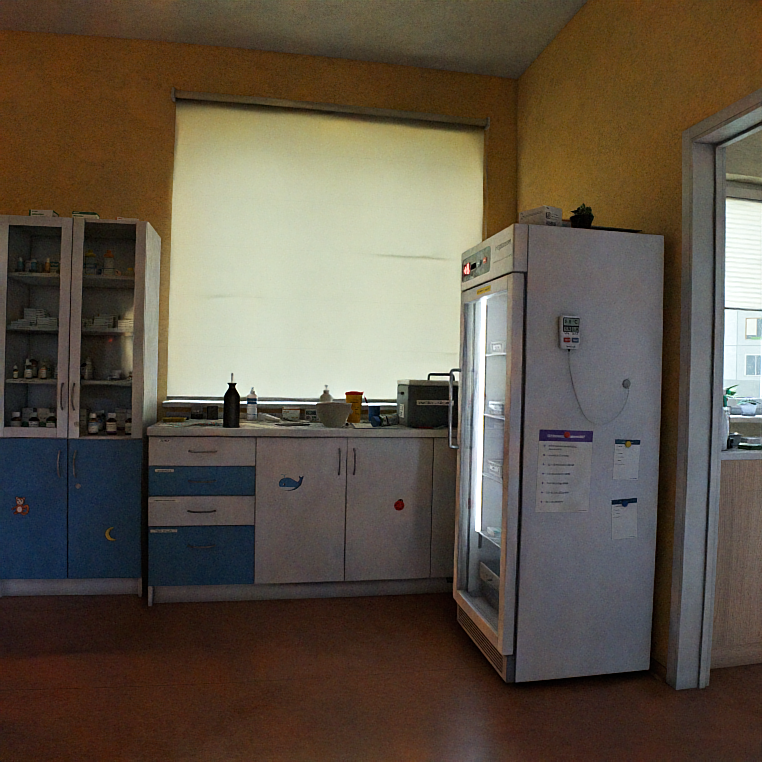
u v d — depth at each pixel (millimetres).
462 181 3746
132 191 3415
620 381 2267
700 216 2199
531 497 2209
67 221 2939
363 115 3633
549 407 2217
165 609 2893
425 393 3248
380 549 3104
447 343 3736
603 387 2255
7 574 2906
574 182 3091
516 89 3817
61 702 2026
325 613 2912
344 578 3074
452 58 3586
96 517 2980
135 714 1980
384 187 3660
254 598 3056
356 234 3632
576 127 3072
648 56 2470
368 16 3168
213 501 2954
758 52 1885
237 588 3041
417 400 3240
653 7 2430
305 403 3603
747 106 1923
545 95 3424
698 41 2167
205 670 2308
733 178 4199
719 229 2201
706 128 2117
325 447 3048
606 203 2793
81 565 2969
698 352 2202
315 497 3042
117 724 1916
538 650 2222
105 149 3386
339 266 3615
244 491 2980
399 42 3422
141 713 1988
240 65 3512
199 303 3473
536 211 2264
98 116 3376
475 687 2232
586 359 2241
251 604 2998
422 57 3585
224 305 3498
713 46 2090
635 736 1911
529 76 3640
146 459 3137
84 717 1944
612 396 2262
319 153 3590
